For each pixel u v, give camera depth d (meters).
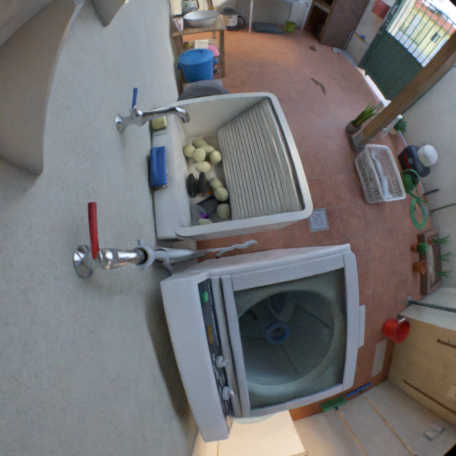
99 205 0.296
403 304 1.271
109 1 0.145
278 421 0.724
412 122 1.322
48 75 0.054
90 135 0.266
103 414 0.141
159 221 0.577
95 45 0.214
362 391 1.130
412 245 1.343
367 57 1.450
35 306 0.125
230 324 0.443
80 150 0.241
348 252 0.461
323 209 1.442
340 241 1.402
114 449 0.105
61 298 0.170
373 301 1.305
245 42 1.830
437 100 0.774
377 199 1.387
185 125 0.786
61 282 0.178
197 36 1.890
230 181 0.804
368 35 1.176
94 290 0.244
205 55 1.167
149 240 0.523
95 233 0.200
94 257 0.195
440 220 1.228
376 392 1.022
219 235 0.713
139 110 0.359
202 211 0.789
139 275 0.419
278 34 1.885
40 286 0.141
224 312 0.457
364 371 1.182
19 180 0.123
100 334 0.224
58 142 0.186
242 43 1.825
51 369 0.109
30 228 0.140
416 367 0.764
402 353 1.034
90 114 0.258
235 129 0.779
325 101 1.626
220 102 0.666
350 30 1.368
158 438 0.218
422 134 1.231
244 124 0.741
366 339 1.248
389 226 1.402
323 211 1.440
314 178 1.488
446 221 1.128
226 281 0.460
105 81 0.291
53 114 0.165
